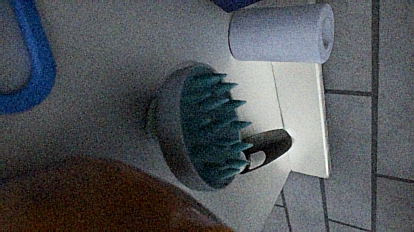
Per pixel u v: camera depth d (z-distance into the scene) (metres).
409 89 0.312
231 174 0.190
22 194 0.109
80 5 0.164
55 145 0.161
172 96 0.173
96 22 0.172
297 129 0.394
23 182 0.117
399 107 0.328
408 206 0.400
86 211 0.101
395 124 0.342
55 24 0.154
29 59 0.146
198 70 0.196
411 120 0.330
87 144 0.176
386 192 0.404
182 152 0.168
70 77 0.164
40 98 0.145
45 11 0.150
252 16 0.268
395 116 0.336
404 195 0.393
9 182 0.121
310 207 0.500
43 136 0.155
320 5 0.244
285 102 0.378
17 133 0.146
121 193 0.112
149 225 0.101
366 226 0.461
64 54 0.160
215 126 0.196
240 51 0.279
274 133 0.325
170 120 0.169
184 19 0.230
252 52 0.273
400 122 0.337
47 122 0.156
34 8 0.139
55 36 0.155
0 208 0.107
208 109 0.189
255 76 0.329
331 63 0.336
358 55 0.317
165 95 0.176
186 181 0.179
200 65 0.197
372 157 0.383
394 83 0.315
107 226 0.097
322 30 0.243
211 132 0.182
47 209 0.102
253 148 0.287
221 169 0.178
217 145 0.192
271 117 0.373
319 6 0.243
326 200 0.471
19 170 0.148
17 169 0.147
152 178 0.127
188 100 0.177
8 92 0.141
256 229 0.372
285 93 0.370
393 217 0.424
